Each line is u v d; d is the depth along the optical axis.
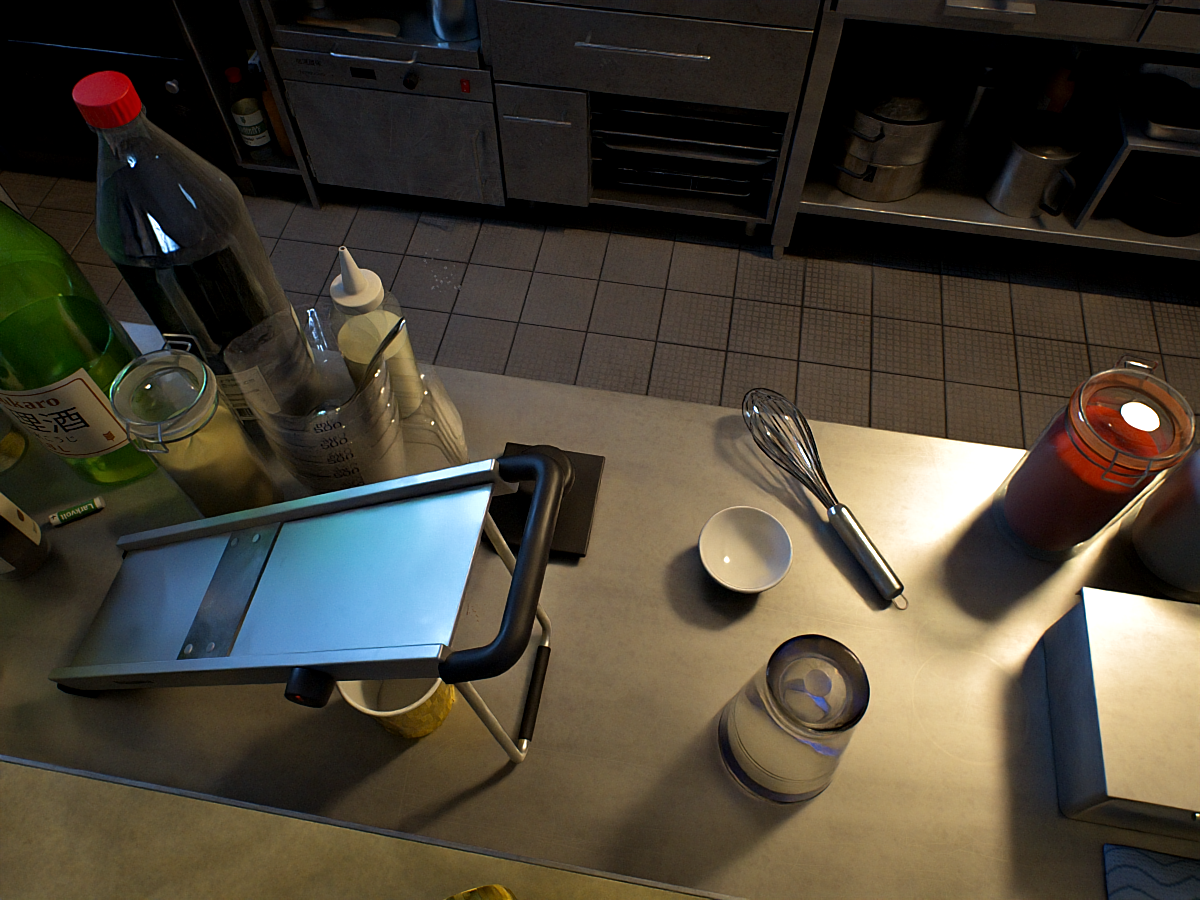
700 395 1.813
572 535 0.742
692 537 0.755
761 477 0.786
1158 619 0.634
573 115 1.755
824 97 1.637
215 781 0.650
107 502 0.774
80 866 0.438
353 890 0.432
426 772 0.654
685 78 1.643
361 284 0.694
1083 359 1.860
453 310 1.934
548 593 0.728
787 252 2.023
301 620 0.541
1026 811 0.639
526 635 0.438
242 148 2.025
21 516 0.709
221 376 0.729
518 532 0.743
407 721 0.610
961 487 0.780
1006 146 1.757
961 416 1.784
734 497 0.775
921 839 0.629
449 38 1.720
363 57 1.690
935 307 1.935
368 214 2.090
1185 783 0.575
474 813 0.638
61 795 0.456
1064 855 0.623
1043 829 0.632
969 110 1.933
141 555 0.705
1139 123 1.656
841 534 0.738
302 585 0.561
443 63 1.711
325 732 0.669
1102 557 0.744
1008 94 2.038
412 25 1.755
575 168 1.866
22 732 0.669
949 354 1.867
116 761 0.658
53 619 0.717
